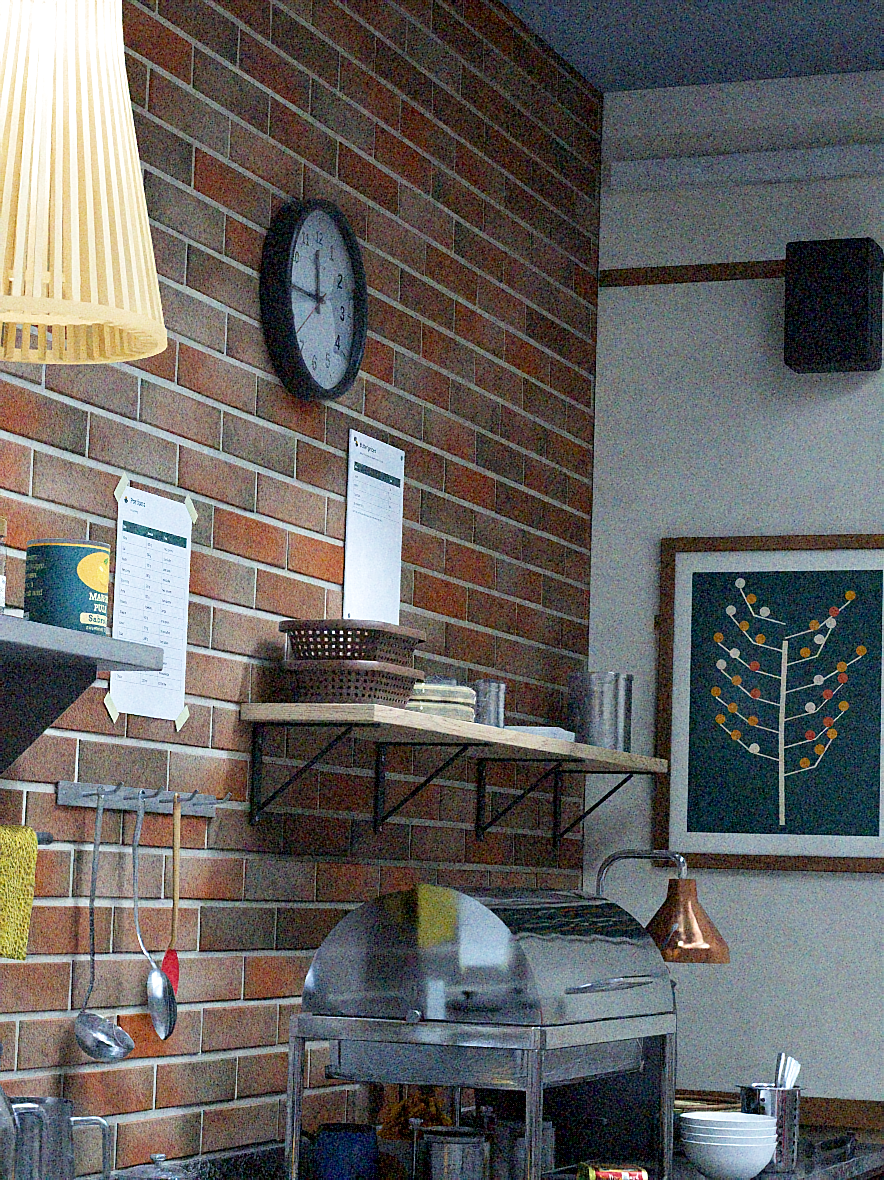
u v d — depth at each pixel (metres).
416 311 4.504
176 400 3.685
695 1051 5.148
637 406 5.341
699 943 4.730
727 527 5.244
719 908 5.163
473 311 4.749
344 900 4.195
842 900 5.077
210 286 3.786
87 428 3.459
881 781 5.062
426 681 4.375
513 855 4.917
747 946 5.134
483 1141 3.701
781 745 5.140
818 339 5.083
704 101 5.355
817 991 5.075
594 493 5.353
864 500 5.150
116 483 3.522
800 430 5.212
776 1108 4.329
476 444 4.763
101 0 2.330
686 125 5.366
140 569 3.578
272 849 3.952
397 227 4.427
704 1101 4.870
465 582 4.707
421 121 4.530
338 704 3.798
